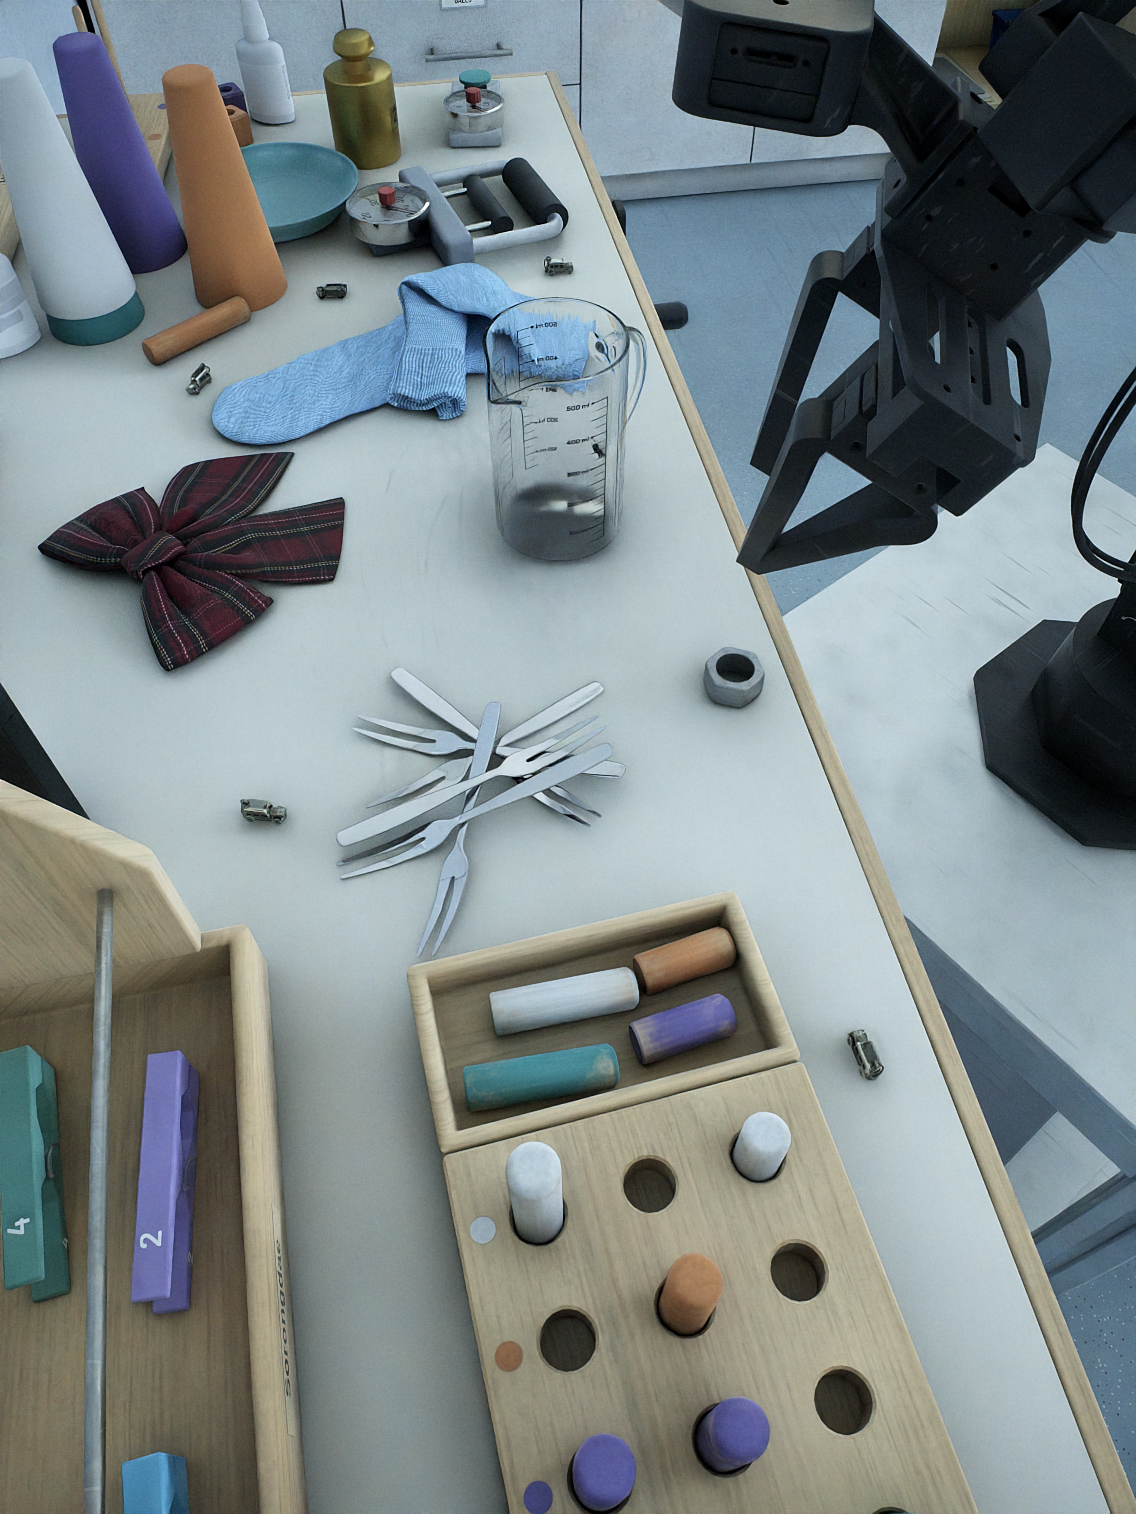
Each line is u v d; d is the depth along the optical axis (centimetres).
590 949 50.1
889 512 33.6
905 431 28.1
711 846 55.5
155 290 85.4
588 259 88.2
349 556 67.8
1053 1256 78.9
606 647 63.4
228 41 199.6
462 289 79.3
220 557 64.7
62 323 79.9
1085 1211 72.3
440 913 52.9
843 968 51.6
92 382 78.3
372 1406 40.9
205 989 49.6
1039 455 99.0
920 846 74.5
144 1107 43.4
